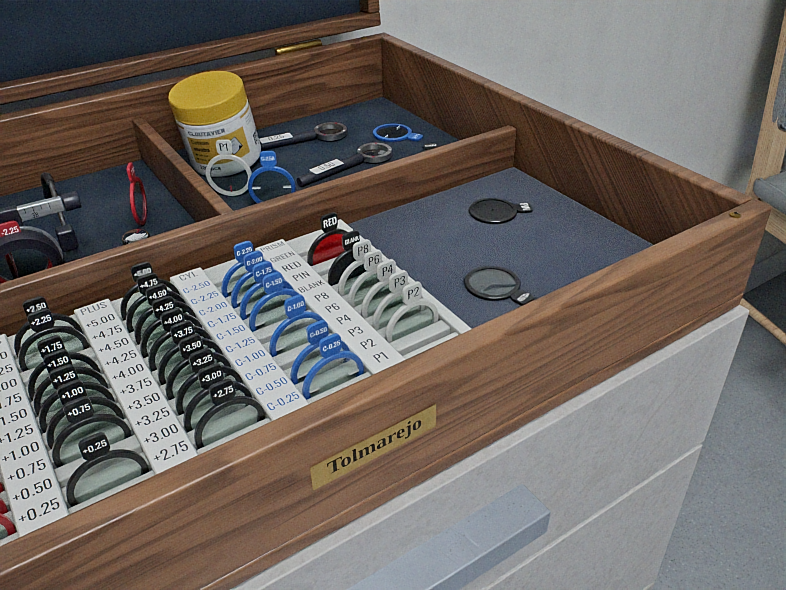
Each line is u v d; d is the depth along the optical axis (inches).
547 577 21.28
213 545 12.30
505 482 16.82
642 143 50.97
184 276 18.86
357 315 17.42
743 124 57.34
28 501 13.15
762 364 64.17
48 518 12.84
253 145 25.01
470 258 20.35
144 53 26.03
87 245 21.65
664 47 47.10
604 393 17.45
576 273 19.68
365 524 14.53
